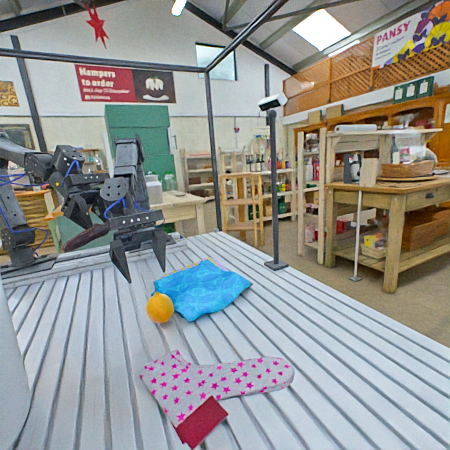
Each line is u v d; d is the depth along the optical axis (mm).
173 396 390
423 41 4604
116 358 488
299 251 3047
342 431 332
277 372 424
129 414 375
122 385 426
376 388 392
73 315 666
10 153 724
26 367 483
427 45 4564
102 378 443
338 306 600
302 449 315
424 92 4602
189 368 444
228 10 6438
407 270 2472
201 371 437
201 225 2432
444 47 4396
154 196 2232
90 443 340
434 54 4598
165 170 3206
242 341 509
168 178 3242
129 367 479
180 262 965
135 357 487
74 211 667
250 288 723
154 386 410
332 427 337
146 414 373
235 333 535
